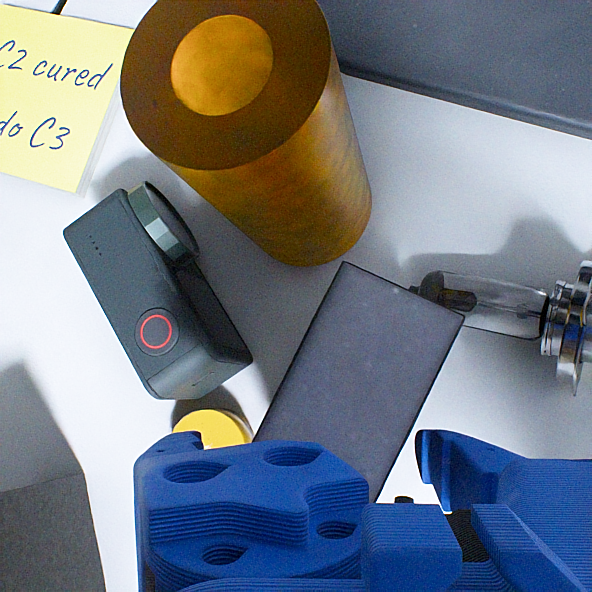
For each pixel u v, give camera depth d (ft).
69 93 0.823
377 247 0.705
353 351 0.347
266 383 0.708
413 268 0.691
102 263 0.624
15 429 0.777
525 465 0.180
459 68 0.679
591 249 0.649
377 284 0.350
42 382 0.780
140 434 0.735
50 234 0.817
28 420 0.775
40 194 0.833
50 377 0.778
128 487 0.726
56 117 0.821
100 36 0.828
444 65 0.684
